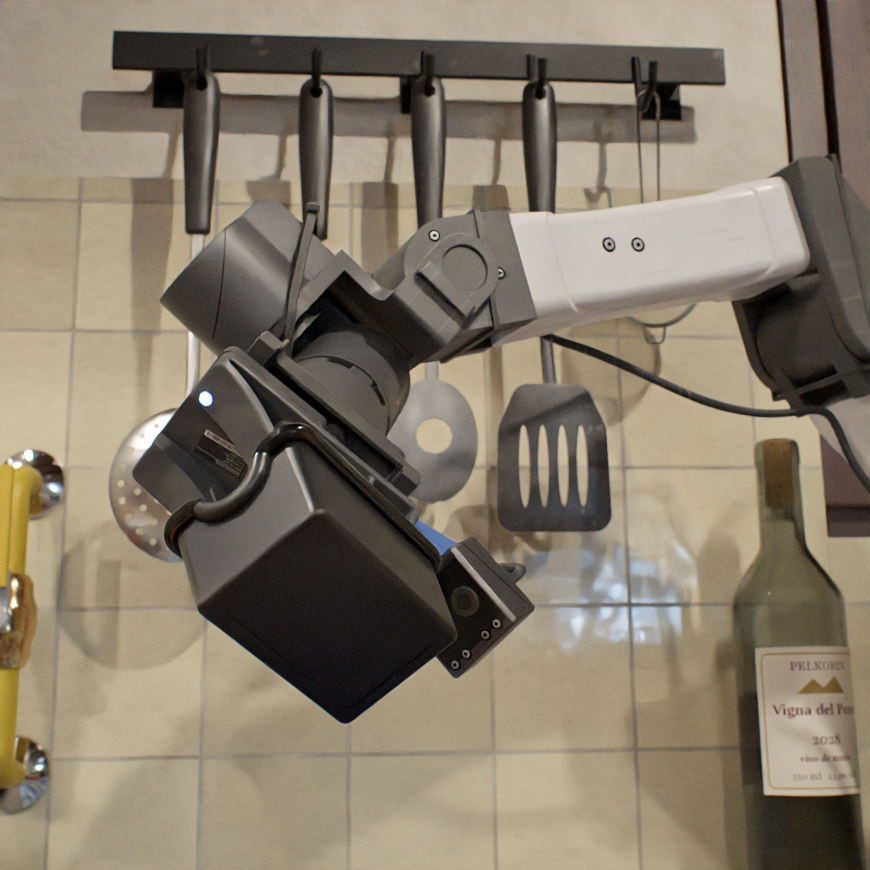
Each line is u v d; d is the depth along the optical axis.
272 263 0.576
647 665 0.888
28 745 0.837
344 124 0.968
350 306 0.621
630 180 0.977
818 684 0.785
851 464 0.708
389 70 0.931
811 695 0.783
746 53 1.009
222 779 0.847
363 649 0.409
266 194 0.941
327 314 0.614
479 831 0.853
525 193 0.958
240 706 0.858
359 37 0.935
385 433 0.576
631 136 0.985
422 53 0.933
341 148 0.963
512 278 0.615
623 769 0.870
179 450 0.508
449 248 0.596
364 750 0.858
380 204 0.946
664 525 0.911
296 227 0.593
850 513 1.058
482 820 0.855
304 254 0.579
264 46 0.927
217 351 0.583
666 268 0.664
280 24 0.981
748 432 0.931
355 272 0.592
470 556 0.528
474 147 0.972
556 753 0.868
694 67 0.953
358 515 0.406
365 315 0.618
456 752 0.863
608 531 0.906
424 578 0.427
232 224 0.572
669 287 0.664
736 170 0.986
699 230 0.677
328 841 0.844
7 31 0.962
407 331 0.596
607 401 0.927
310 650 0.403
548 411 0.840
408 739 0.862
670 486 0.917
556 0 1.006
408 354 0.620
